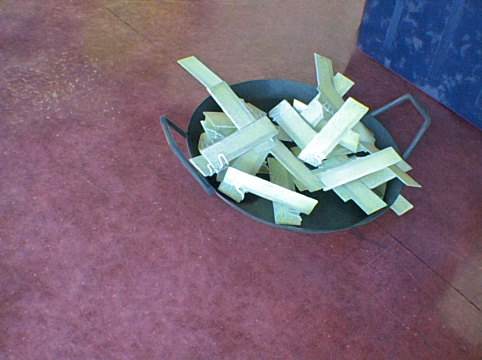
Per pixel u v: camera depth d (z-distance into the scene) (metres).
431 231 1.055
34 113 1.114
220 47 1.374
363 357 0.847
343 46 1.469
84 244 0.916
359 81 1.366
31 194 0.969
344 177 1.075
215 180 1.057
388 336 0.880
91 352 0.785
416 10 1.292
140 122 1.142
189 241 0.955
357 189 1.073
